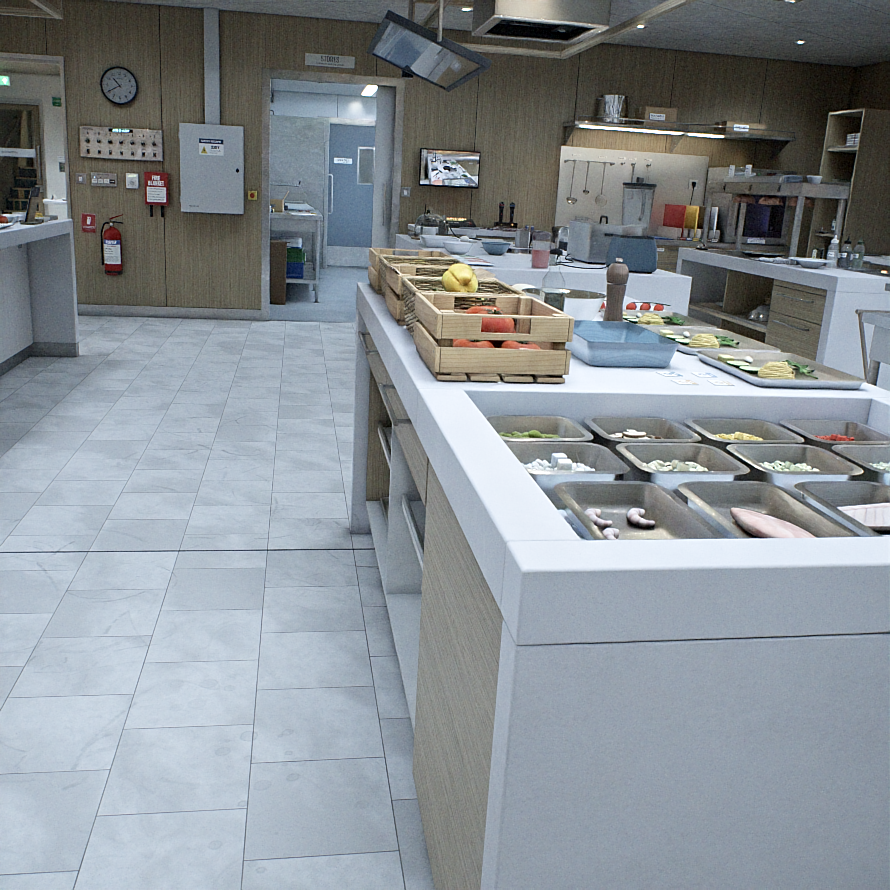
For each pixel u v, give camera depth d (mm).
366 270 13208
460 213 8058
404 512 2383
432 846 1516
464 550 1257
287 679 2308
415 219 8010
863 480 1410
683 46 7767
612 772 901
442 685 1430
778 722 917
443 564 1432
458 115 7818
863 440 1639
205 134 7400
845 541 934
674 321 2471
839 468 1400
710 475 1311
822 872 986
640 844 933
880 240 7472
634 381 1690
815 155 8433
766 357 1992
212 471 3891
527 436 1537
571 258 4858
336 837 1759
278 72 7483
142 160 7511
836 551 905
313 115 12756
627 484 1211
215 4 7071
